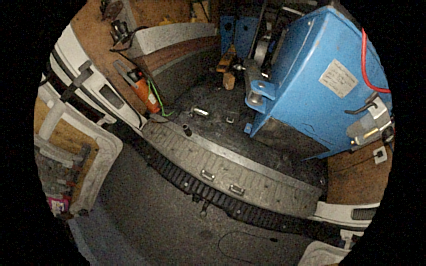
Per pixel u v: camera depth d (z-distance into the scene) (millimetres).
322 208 210
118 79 340
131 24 139
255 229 572
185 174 505
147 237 477
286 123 282
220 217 667
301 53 120
